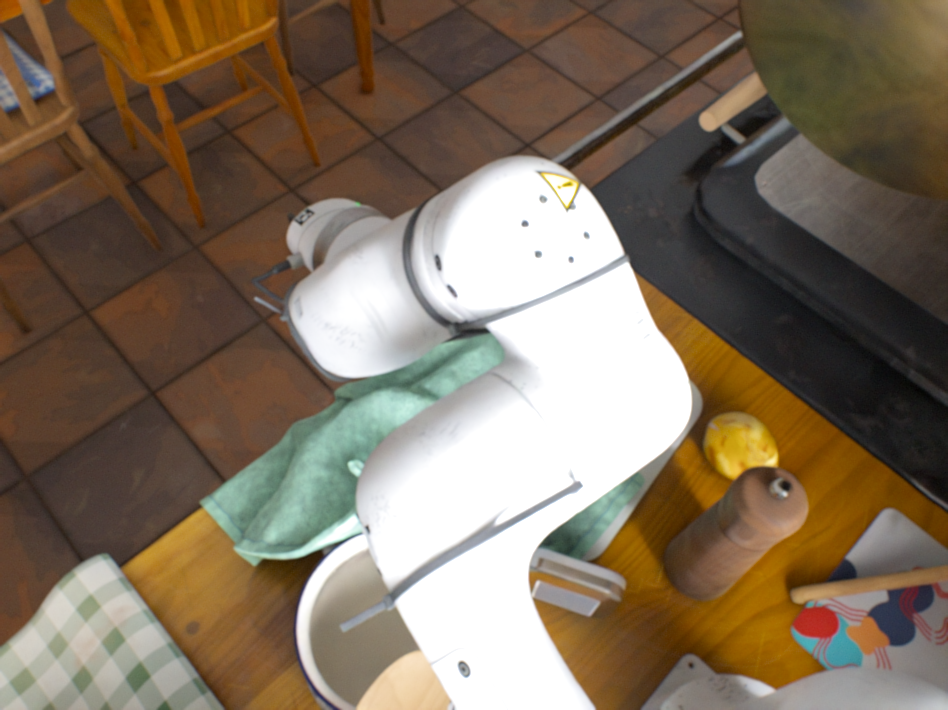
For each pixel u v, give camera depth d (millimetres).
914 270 701
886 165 334
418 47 2356
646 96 951
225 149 2098
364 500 318
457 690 291
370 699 453
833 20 298
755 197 747
